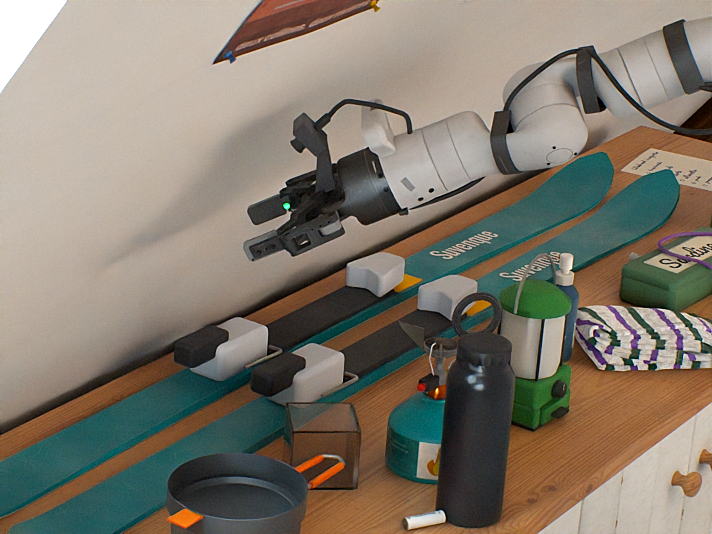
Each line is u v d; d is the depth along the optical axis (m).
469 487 2.282
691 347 2.741
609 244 3.129
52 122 1.717
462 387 2.243
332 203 2.063
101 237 2.109
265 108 2.105
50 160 1.797
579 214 3.253
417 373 2.674
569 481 2.422
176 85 1.851
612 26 2.923
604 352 2.718
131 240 2.196
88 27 1.588
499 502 2.308
